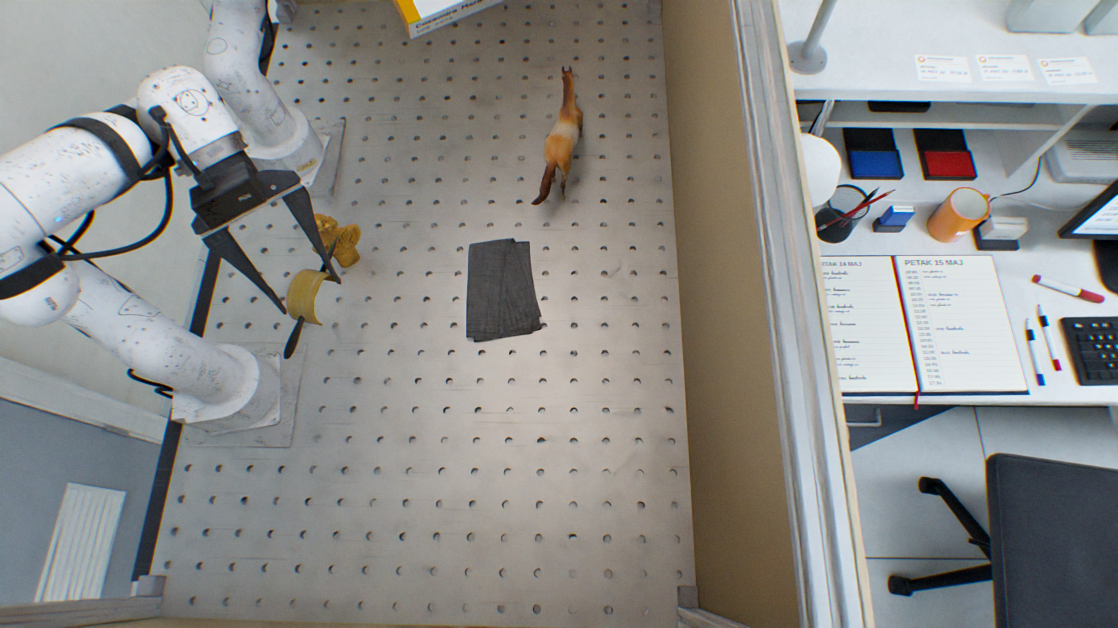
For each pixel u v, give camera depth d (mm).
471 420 1021
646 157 1200
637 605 913
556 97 1259
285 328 1089
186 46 1972
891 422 1378
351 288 1114
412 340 1075
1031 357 1181
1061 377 1165
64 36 1496
